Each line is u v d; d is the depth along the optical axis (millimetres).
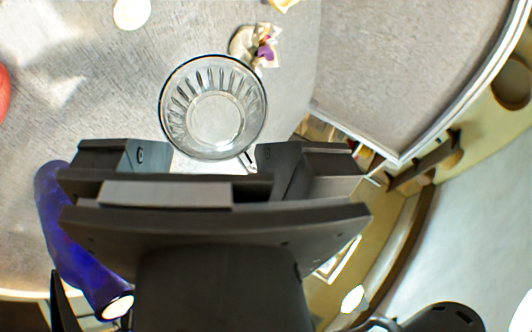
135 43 199
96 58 165
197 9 238
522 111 417
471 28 205
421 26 341
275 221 50
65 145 181
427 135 601
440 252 1233
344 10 483
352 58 637
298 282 54
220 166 588
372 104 757
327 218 53
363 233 2757
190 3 221
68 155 191
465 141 1191
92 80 177
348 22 515
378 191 2942
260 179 61
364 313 1643
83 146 60
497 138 808
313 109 1027
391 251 2278
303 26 516
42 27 81
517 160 543
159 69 256
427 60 414
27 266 142
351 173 75
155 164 106
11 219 115
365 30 499
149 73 246
